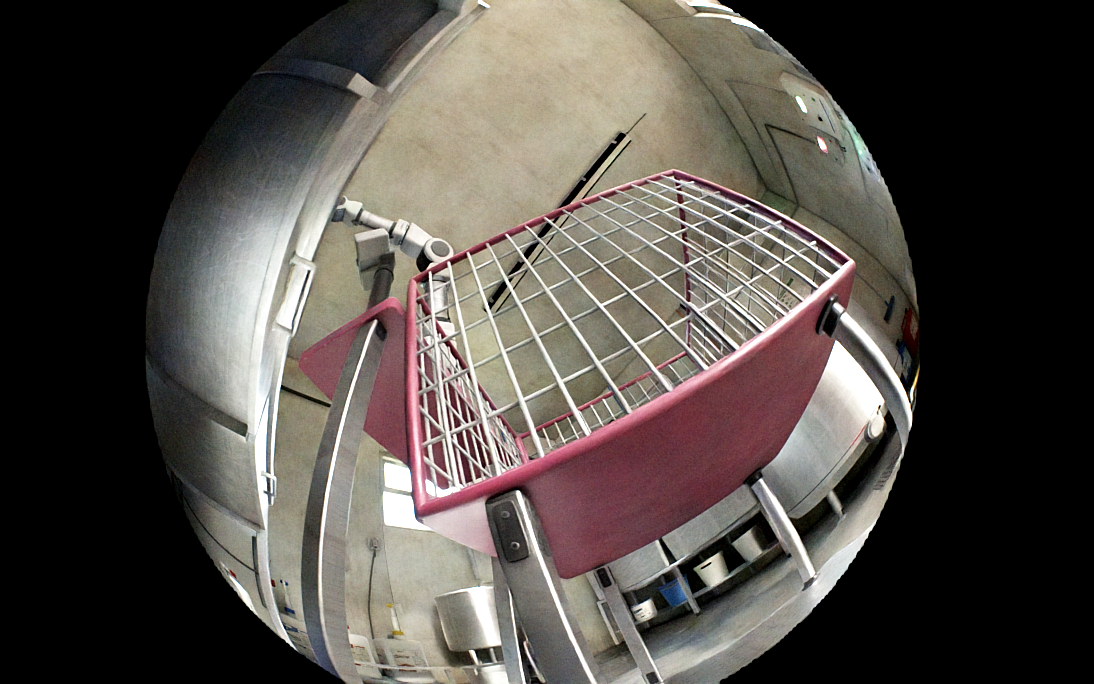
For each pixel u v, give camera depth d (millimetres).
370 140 331
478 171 2009
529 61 1580
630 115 1990
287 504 1418
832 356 990
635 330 3352
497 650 1413
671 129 2119
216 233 215
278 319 382
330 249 1974
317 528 219
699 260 317
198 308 247
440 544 1997
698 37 1213
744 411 273
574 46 1548
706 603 1733
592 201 509
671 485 323
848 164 1014
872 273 1492
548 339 3073
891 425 924
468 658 1251
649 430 220
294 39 125
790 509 1112
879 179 598
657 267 2944
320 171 245
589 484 244
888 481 329
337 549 222
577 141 2048
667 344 3317
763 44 626
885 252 1174
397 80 269
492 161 1992
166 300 196
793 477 1081
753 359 217
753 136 2043
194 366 281
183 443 326
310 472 1740
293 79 156
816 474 929
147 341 167
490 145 1918
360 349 410
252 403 350
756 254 2718
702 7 779
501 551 180
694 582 2010
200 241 204
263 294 279
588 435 218
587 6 1284
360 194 1833
